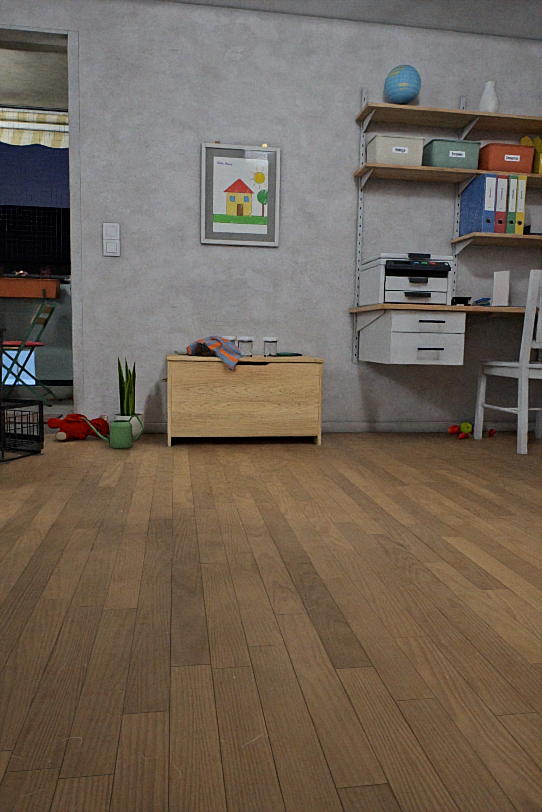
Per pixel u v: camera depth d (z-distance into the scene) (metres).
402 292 3.174
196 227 3.427
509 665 1.076
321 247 3.549
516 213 3.388
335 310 3.606
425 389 3.752
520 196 3.380
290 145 3.454
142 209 3.371
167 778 0.785
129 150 3.324
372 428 3.715
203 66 3.333
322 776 0.795
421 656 1.101
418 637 1.171
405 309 3.058
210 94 3.355
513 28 3.472
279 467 2.668
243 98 3.385
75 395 3.432
